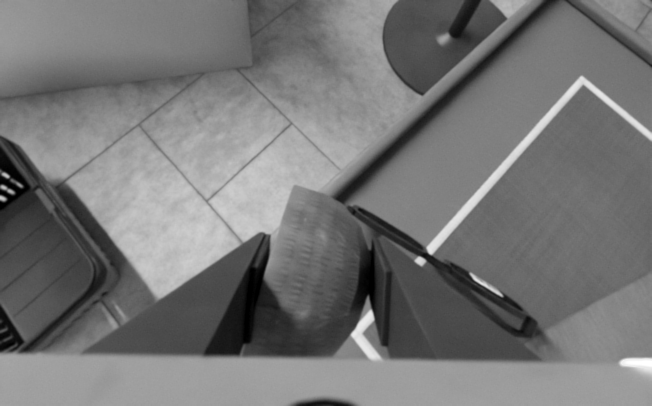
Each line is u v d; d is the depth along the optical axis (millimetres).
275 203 1143
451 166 335
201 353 70
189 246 1078
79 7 927
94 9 942
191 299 91
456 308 94
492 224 315
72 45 1046
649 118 370
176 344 73
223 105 1258
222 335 85
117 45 1082
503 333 84
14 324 945
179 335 76
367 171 328
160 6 976
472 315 91
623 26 397
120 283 1028
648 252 315
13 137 1165
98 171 1143
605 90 379
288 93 1292
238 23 1097
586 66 389
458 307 95
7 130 1172
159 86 1268
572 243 314
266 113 1257
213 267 111
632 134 359
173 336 75
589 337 283
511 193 327
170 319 81
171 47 1137
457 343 79
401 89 1331
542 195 328
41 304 967
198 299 91
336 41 1391
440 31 1386
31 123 1186
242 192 1149
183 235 1088
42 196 872
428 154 338
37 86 1187
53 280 990
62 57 1084
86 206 1100
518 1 1532
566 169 340
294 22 1411
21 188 1056
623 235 320
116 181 1135
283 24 1404
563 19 412
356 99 1302
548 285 299
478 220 316
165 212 1110
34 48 1029
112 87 1254
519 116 360
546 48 395
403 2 1461
